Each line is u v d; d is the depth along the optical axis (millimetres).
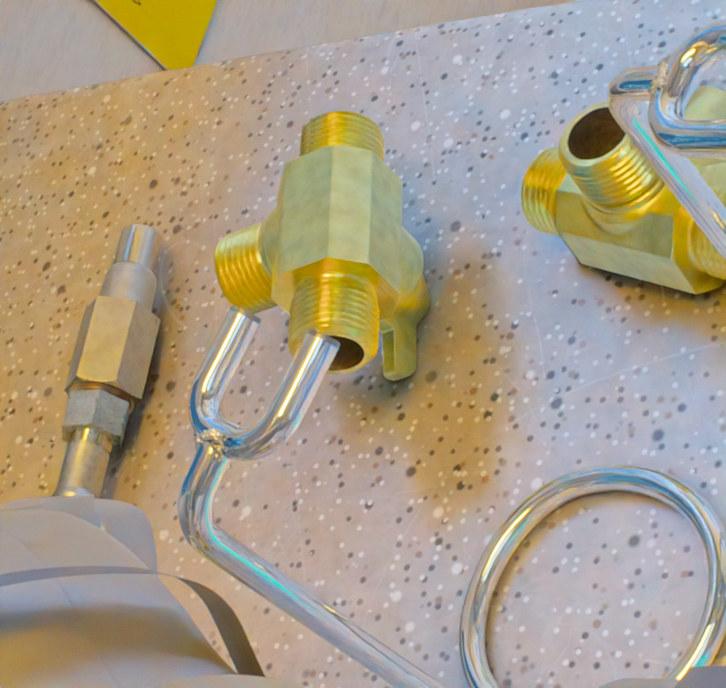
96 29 844
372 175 463
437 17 1061
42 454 543
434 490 457
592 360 450
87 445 510
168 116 588
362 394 486
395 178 473
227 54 916
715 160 430
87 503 327
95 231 580
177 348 533
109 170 591
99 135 604
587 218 438
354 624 369
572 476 430
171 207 565
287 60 570
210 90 583
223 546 339
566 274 468
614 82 326
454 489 454
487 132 507
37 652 211
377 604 450
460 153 509
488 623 429
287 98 561
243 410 506
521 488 443
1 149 631
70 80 830
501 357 466
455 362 474
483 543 441
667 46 487
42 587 223
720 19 481
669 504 415
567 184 443
